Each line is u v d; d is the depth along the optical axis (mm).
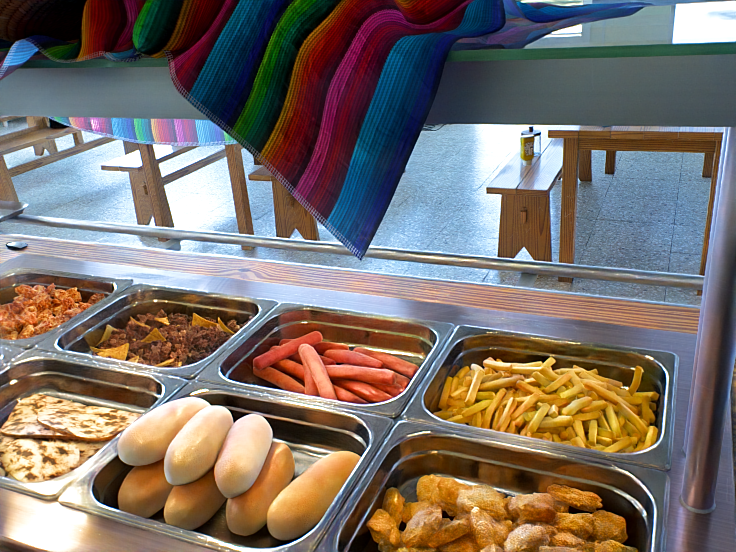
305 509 816
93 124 1218
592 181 4656
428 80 530
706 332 667
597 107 599
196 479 846
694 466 725
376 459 846
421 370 1017
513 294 1255
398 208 4471
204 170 5681
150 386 1066
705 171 4530
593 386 945
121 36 676
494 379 980
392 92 543
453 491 812
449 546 748
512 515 789
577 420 903
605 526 775
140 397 1081
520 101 622
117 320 1328
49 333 1217
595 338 1073
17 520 811
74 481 858
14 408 1115
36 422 1034
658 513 735
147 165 4049
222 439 896
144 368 1085
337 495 796
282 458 893
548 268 1552
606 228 3894
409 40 537
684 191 4338
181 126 1148
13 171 5032
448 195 4629
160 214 4162
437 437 886
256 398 990
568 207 3170
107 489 878
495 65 618
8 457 967
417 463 892
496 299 1242
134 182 4423
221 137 1127
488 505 776
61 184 5614
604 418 913
